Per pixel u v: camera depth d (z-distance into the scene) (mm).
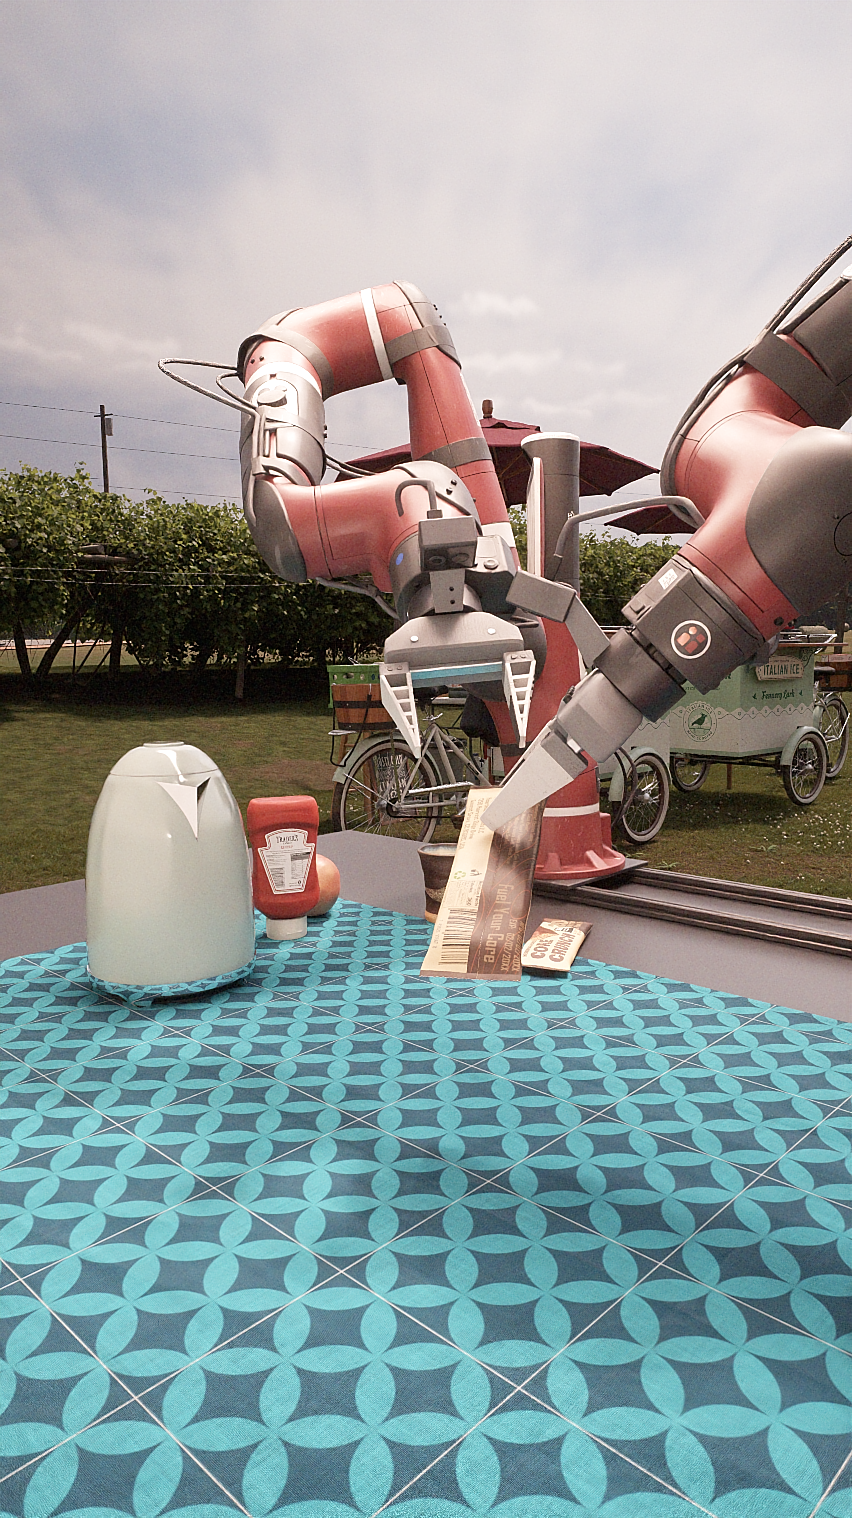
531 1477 385
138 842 906
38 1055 812
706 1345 457
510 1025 859
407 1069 771
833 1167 612
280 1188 600
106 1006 926
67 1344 465
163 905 907
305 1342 464
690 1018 868
